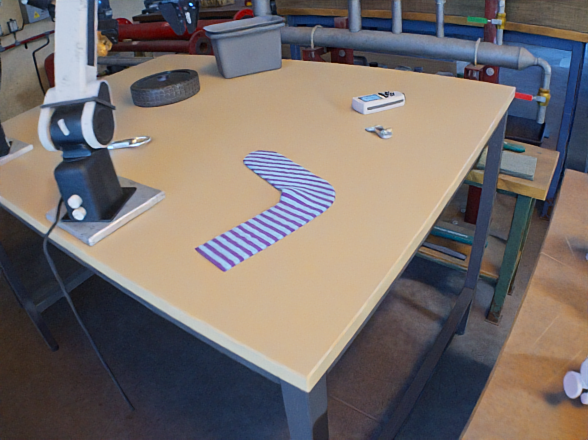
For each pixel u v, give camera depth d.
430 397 1.189
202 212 0.598
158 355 1.430
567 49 1.420
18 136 1.009
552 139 2.057
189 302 0.452
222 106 0.968
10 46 3.580
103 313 1.624
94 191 0.563
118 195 0.615
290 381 0.379
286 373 0.375
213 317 0.430
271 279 0.470
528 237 1.737
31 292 1.764
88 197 0.561
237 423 1.190
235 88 1.077
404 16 1.756
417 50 1.411
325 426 0.468
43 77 4.072
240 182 0.658
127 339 1.502
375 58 3.727
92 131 0.528
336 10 1.942
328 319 0.413
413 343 1.367
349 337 0.413
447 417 1.124
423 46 1.389
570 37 1.368
